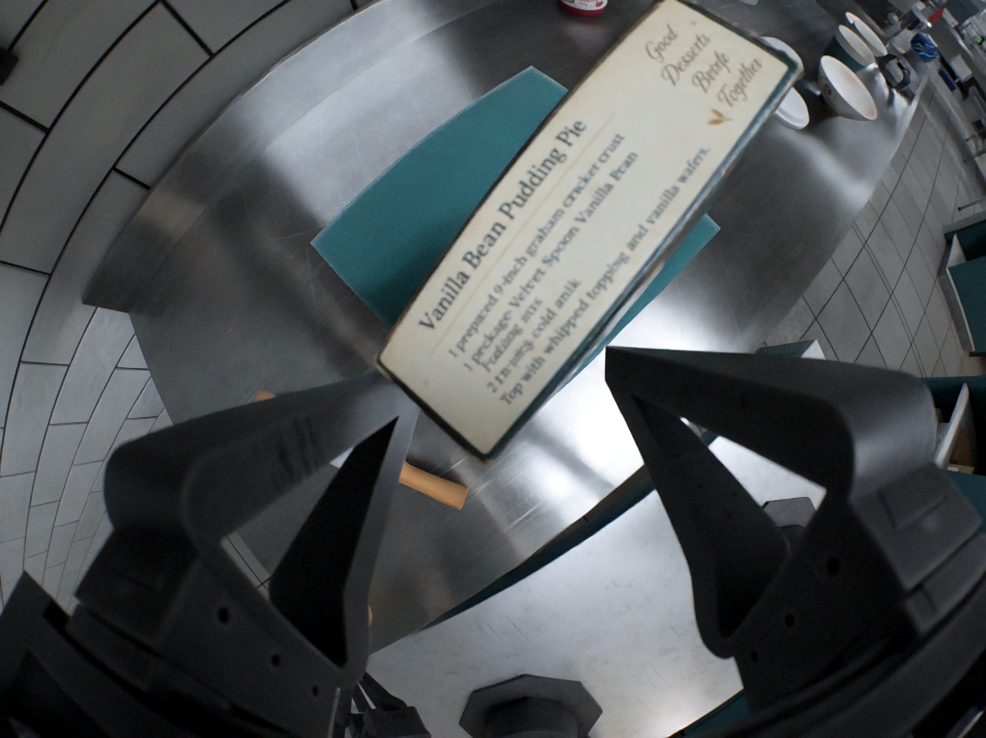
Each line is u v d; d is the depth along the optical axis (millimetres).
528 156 66
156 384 355
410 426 95
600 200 64
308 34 274
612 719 433
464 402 76
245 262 358
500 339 72
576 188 65
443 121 360
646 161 60
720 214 352
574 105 62
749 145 54
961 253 1117
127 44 121
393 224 355
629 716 433
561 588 445
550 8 366
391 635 341
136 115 192
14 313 172
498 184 68
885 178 1260
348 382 77
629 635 440
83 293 274
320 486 348
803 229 351
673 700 432
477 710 429
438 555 344
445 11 343
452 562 344
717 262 350
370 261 354
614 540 447
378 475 75
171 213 319
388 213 355
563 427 347
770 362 51
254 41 234
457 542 344
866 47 267
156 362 356
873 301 1238
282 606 55
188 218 349
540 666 440
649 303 348
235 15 189
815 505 442
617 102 60
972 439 711
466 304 73
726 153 55
